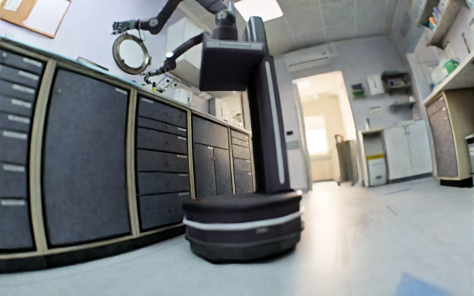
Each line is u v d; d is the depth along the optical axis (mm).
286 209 775
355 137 3072
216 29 891
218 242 718
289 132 3579
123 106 913
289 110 3629
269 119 965
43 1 639
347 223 1077
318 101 6430
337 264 583
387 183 2719
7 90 348
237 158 2089
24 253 350
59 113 585
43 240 445
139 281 540
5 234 294
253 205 711
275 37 3226
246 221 708
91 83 730
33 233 425
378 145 2884
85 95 702
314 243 852
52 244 476
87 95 712
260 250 705
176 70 1964
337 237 869
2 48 290
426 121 2289
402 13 1984
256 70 1023
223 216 724
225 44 871
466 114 981
